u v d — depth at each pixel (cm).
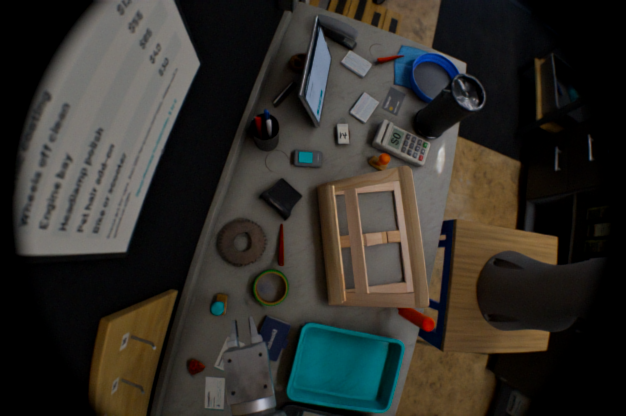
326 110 76.6
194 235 58.8
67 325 23.2
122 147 25.5
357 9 168.0
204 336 64.3
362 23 82.6
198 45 34.8
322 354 67.0
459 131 184.0
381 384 67.6
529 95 199.1
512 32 208.1
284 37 78.4
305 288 69.1
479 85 61.3
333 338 67.9
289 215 68.4
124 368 35.4
